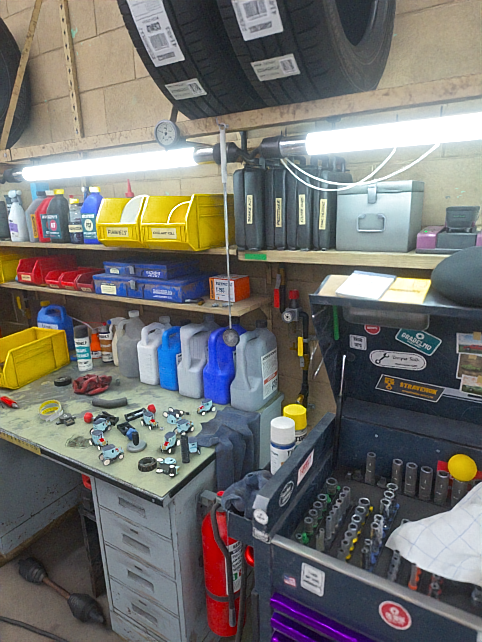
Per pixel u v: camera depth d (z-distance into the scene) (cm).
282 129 153.0
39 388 190.4
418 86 88.7
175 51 96.9
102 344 214.7
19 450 196.9
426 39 124.0
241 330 174.6
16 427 157.0
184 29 92.2
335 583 83.3
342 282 97.5
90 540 187.7
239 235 135.6
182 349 171.3
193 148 122.6
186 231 135.3
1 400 176.3
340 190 122.3
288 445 109.9
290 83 95.7
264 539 90.1
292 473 98.7
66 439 147.6
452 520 93.5
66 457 137.7
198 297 168.8
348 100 96.4
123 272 176.2
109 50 184.4
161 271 164.3
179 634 137.5
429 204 134.2
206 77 100.6
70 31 192.4
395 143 94.7
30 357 197.0
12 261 223.1
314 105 100.6
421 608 74.6
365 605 80.8
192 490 129.2
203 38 93.3
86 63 192.9
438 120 89.2
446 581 86.1
